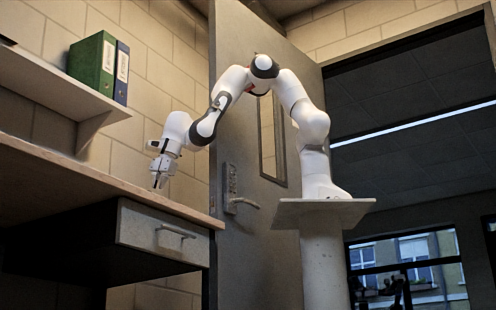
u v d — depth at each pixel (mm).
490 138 5580
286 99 2285
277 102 2819
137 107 2761
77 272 1936
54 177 1552
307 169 2170
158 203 1779
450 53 4201
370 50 3168
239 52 2625
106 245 1663
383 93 4691
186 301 2735
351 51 3227
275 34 2952
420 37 3077
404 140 5554
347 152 5772
